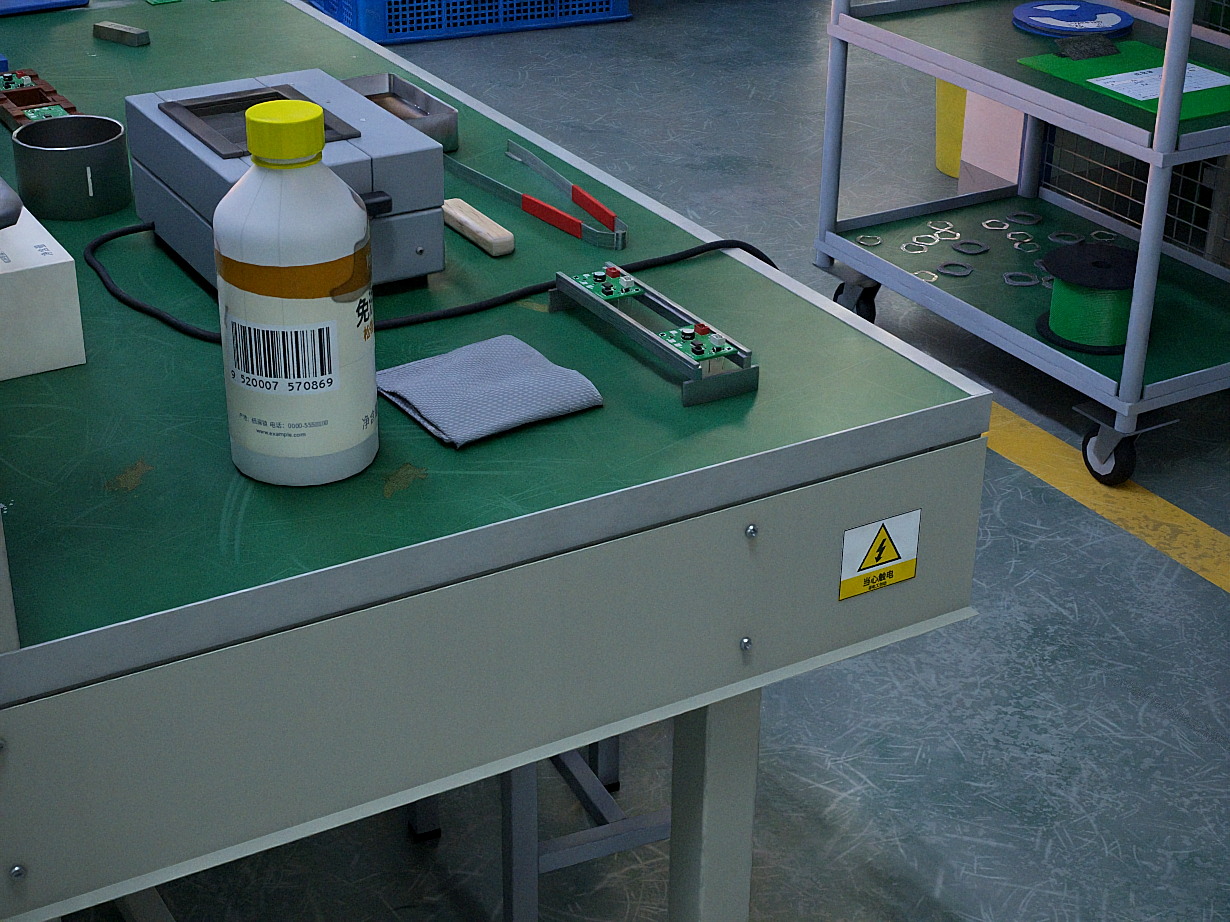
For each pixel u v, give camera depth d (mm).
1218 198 3100
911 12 3045
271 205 1052
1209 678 2328
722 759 1248
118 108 1736
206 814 1054
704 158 3977
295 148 1049
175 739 1025
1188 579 2530
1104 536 2627
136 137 1422
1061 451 2845
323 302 1070
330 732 1074
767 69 4543
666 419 1200
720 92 4378
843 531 1213
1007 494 2729
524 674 1128
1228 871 2011
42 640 973
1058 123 2610
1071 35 2936
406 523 1082
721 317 1339
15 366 1237
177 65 1856
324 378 1089
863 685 2307
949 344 3177
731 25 4879
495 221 1496
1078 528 2646
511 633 1111
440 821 2072
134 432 1176
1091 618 2444
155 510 1091
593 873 2000
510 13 4806
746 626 1204
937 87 3864
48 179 1474
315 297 1066
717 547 1165
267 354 1078
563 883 1986
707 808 1260
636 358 1278
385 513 1091
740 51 4673
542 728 1152
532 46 4689
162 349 1282
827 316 1343
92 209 1490
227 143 1321
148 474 1129
